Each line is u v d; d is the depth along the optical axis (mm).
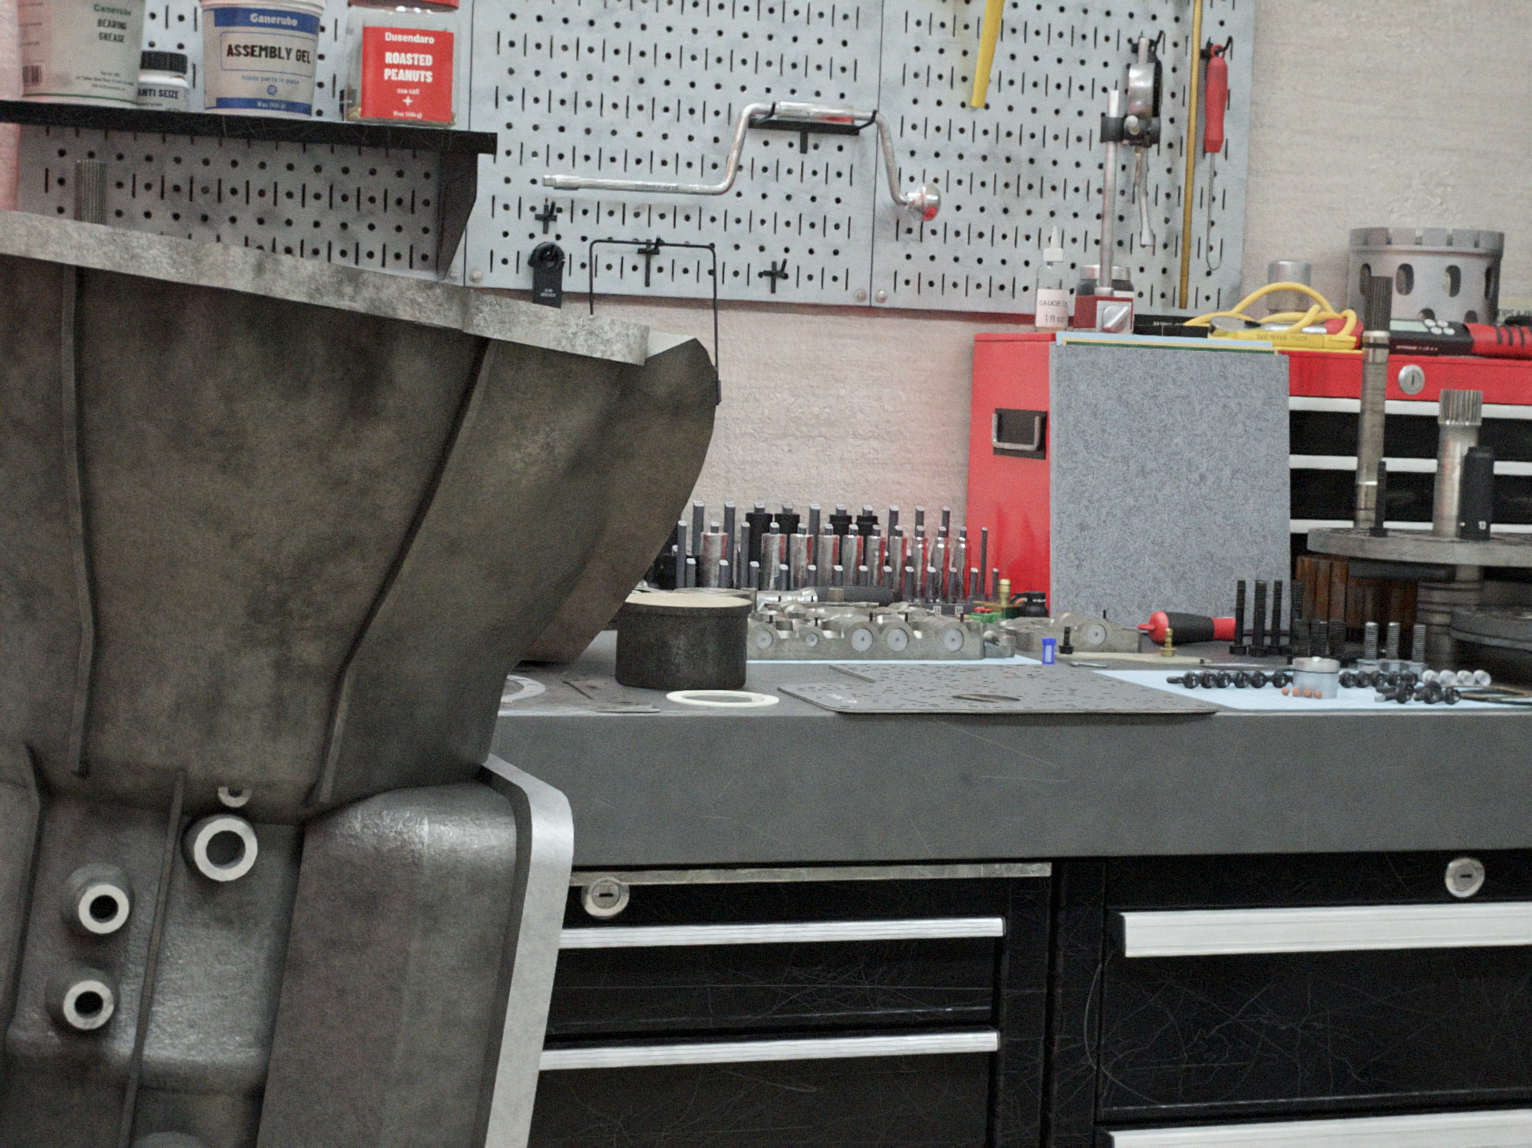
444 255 2500
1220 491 2456
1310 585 2447
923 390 2712
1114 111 2482
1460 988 1998
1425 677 2066
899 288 2676
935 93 2672
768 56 2616
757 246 2628
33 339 1032
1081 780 1839
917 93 2666
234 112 2312
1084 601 2409
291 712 1119
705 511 2652
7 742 1117
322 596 1097
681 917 1801
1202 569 2446
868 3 2643
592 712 1730
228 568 1080
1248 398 2469
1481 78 2881
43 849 1132
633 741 1739
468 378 1068
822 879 1826
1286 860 1939
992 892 1870
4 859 1139
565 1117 1793
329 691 1126
